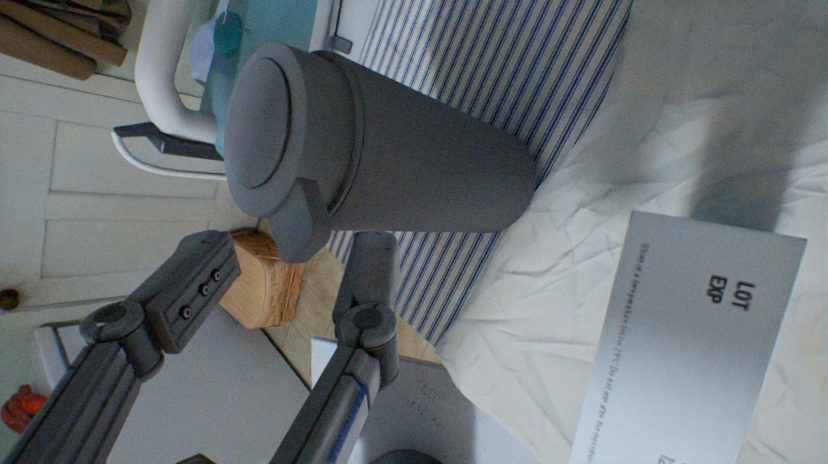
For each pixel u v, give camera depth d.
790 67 0.201
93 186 1.537
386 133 0.170
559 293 0.273
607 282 0.255
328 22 0.416
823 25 0.194
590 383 0.117
